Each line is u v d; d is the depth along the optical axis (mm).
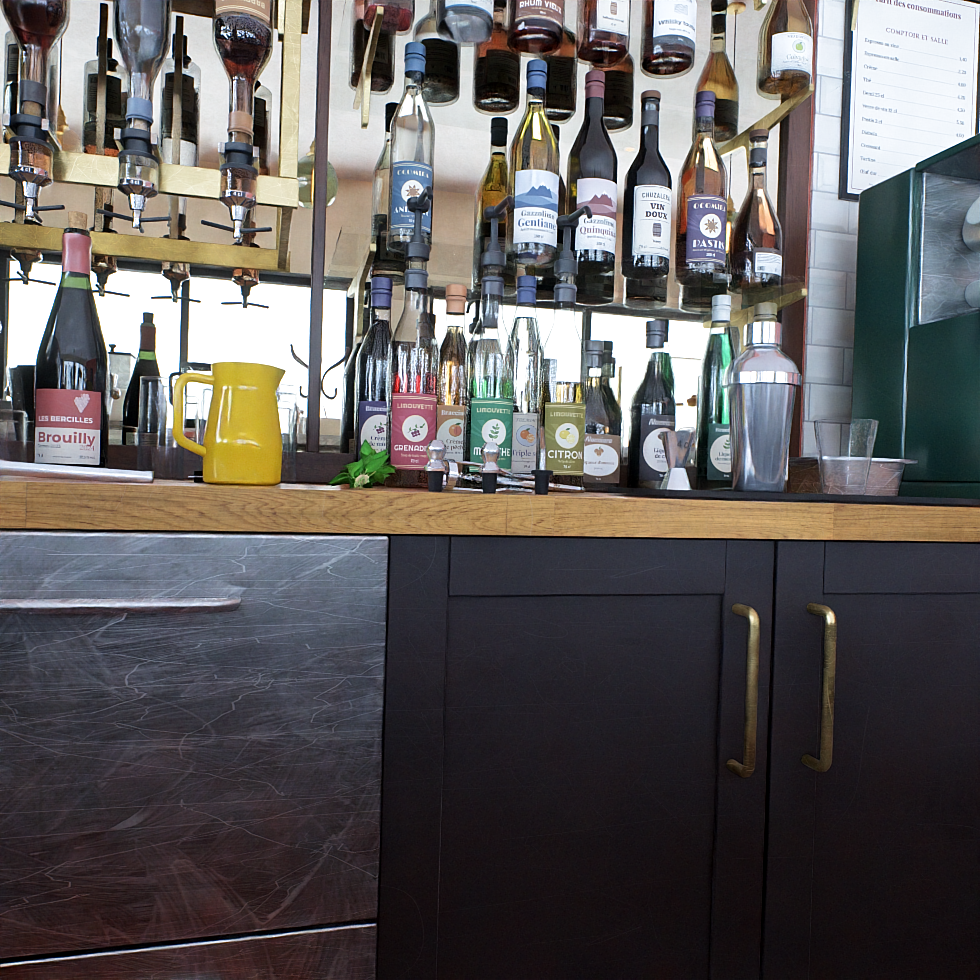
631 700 883
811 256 1630
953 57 1693
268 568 754
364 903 783
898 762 974
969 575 988
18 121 1026
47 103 1091
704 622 904
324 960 774
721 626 908
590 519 848
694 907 907
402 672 813
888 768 970
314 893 770
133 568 725
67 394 960
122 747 725
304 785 766
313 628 766
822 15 1626
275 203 1168
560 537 854
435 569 819
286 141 1171
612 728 878
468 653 836
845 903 958
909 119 1668
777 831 926
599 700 874
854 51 1632
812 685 934
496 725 845
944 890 994
